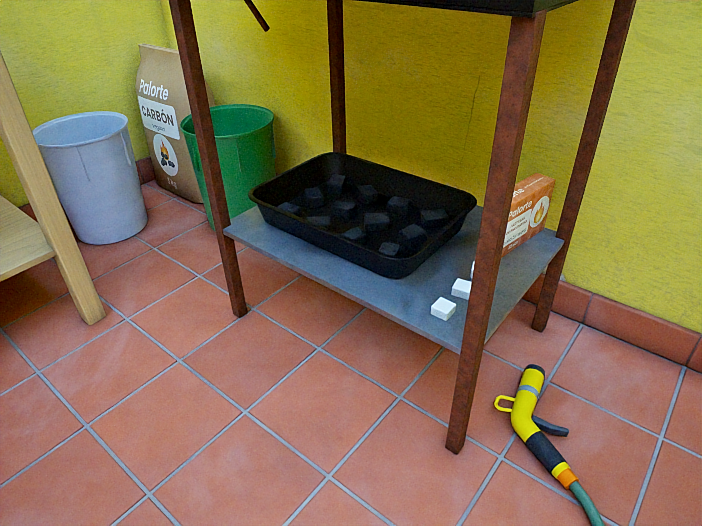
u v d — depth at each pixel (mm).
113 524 721
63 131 1326
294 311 1101
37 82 1292
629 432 825
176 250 1311
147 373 961
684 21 705
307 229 874
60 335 1053
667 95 763
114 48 1417
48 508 740
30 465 802
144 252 1308
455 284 771
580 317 1039
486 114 975
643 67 766
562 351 982
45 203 909
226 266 1009
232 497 752
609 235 929
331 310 1100
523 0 414
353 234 872
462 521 715
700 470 764
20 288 1191
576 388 905
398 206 958
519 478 765
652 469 771
